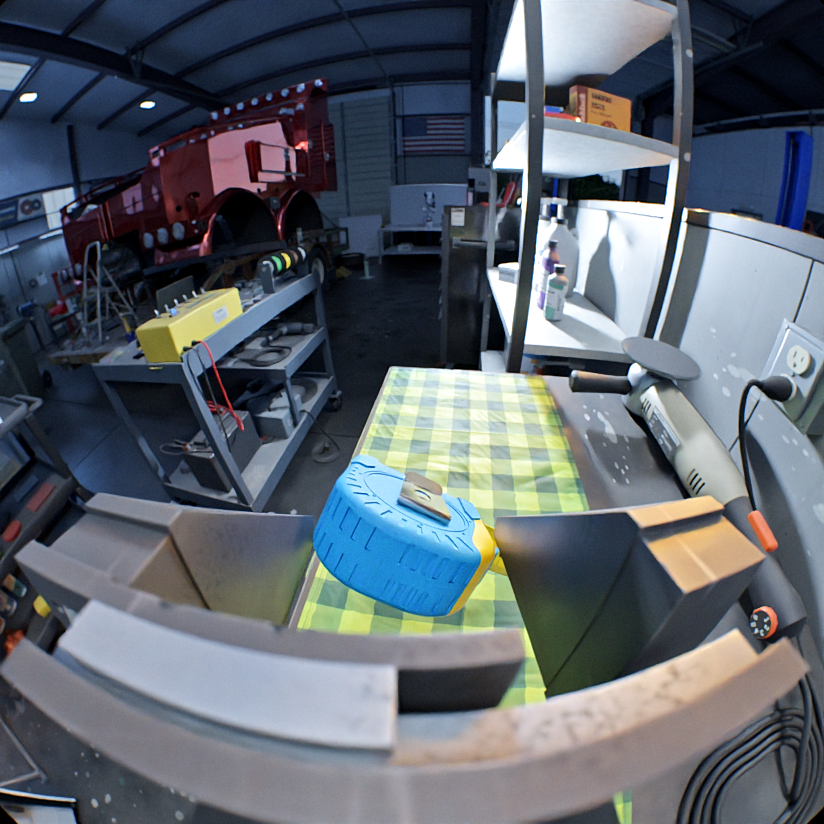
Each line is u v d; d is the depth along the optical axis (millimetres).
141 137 5226
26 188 2747
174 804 326
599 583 54
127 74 2366
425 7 2745
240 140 2150
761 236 267
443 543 107
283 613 87
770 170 2388
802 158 1104
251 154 2357
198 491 1117
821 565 156
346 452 1703
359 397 2141
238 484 1005
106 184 2336
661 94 3702
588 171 793
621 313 785
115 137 4440
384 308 3706
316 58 4184
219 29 2544
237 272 3901
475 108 5256
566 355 673
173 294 2073
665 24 229
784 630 121
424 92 5407
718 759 87
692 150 4197
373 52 4114
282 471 1313
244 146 2230
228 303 932
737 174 3181
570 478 380
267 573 80
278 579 88
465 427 473
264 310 1095
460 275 1844
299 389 1795
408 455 429
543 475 388
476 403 524
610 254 824
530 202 503
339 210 7310
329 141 3727
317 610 256
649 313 578
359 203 7190
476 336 2062
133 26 1593
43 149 2715
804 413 197
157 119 4801
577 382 473
